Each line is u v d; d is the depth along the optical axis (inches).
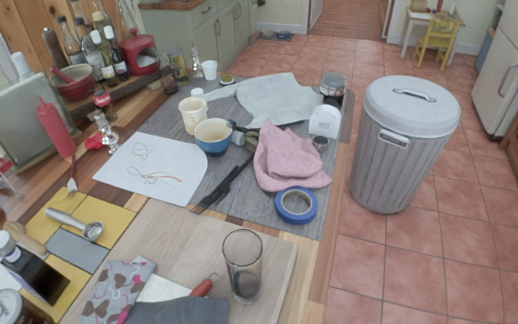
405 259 56.64
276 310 18.04
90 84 36.92
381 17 152.22
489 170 72.35
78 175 31.15
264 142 30.35
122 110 40.59
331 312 50.38
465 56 124.70
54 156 33.88
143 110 40.21
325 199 26.57
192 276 20.16
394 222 63.57
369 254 58.36
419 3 115.45
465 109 93.78
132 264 20.76
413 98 52.14
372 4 188.72
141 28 92.69
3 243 16.73
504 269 51.59
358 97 102.99
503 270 51.54
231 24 116.80
